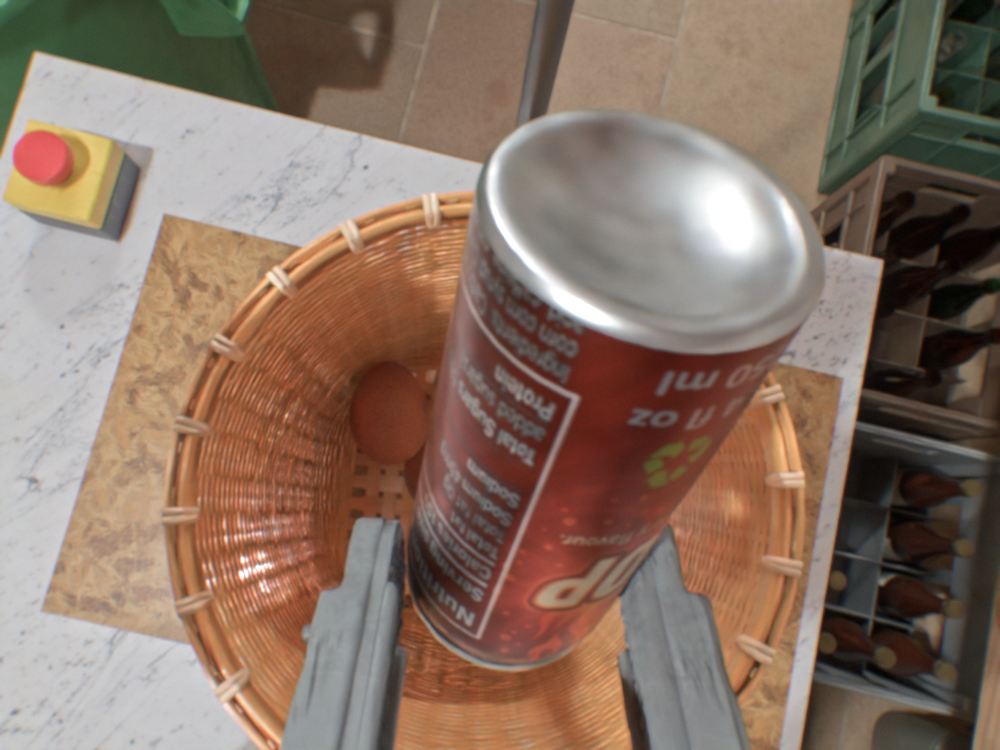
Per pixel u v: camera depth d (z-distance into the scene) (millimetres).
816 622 626
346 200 653
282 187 652
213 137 655
